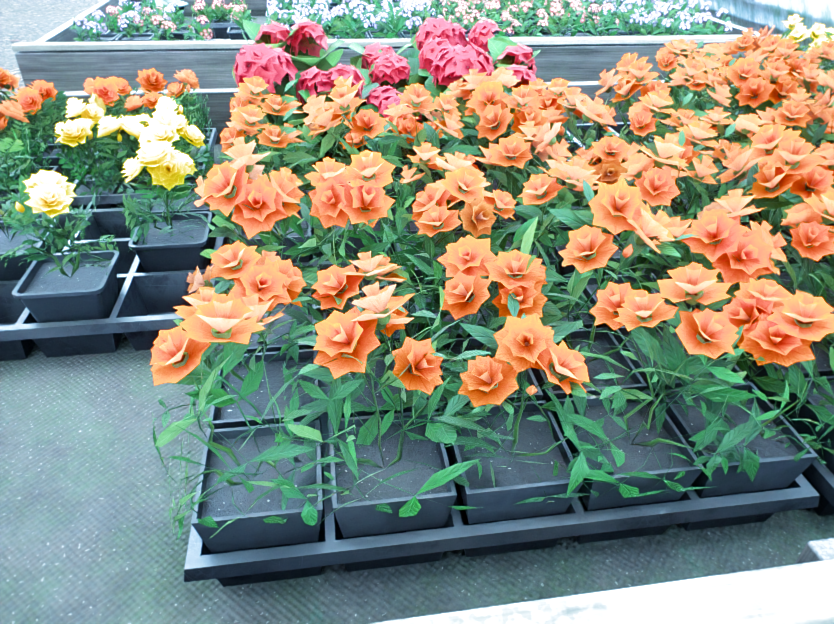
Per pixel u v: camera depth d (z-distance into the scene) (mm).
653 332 588
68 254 656
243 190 510
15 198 658
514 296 478
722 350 395
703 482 488
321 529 483
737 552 509
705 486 487
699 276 421
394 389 546
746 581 354
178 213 768
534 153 702
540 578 486
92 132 875
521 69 967
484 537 459
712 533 524
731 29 1768
